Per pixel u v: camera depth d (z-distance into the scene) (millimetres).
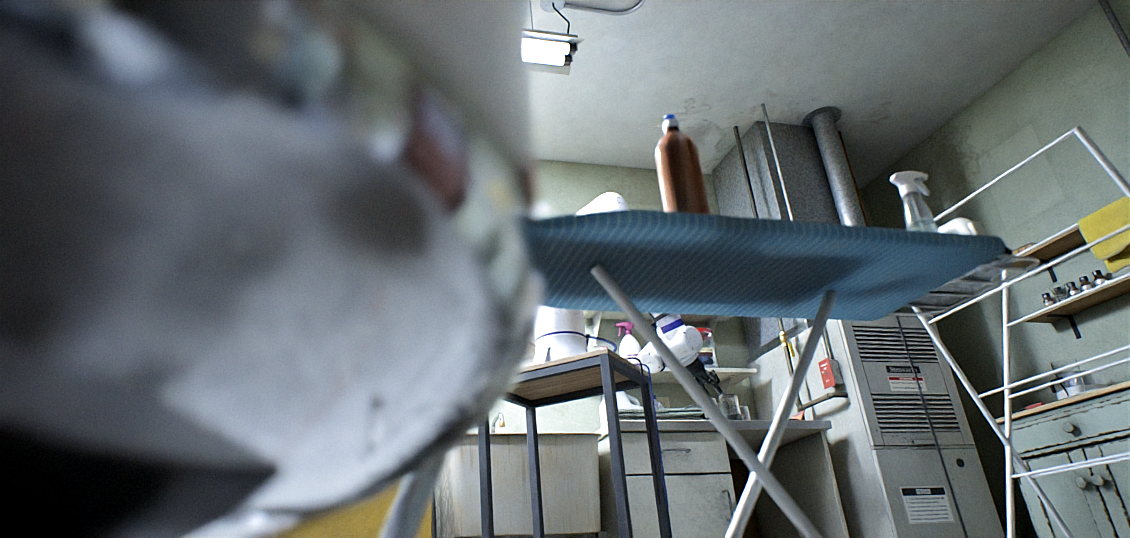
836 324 2922
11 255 186
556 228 1152
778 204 3392
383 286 264
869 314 1585
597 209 2722
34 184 178
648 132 3649
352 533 2095
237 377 253
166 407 246
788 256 1284
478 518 2406
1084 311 2954
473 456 2481
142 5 176
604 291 1387
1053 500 2547
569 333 2214
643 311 1495
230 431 274
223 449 281
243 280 226
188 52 185
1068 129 3060
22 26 162
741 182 3709
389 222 249
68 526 284
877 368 2840
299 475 334
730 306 1495
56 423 229
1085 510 2438
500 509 2433
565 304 1437
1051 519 2551
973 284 1485
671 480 2580
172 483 285
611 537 2582
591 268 1288
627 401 3157
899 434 2731
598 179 3849
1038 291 3154
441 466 731
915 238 1263
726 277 1356
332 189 227
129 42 175
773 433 1270
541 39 2603
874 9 2936
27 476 244
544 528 2442
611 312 3415
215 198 204
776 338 3341
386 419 335
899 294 1484
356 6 227
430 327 300
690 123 3596
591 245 1204
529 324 389
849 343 2862
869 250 1279
